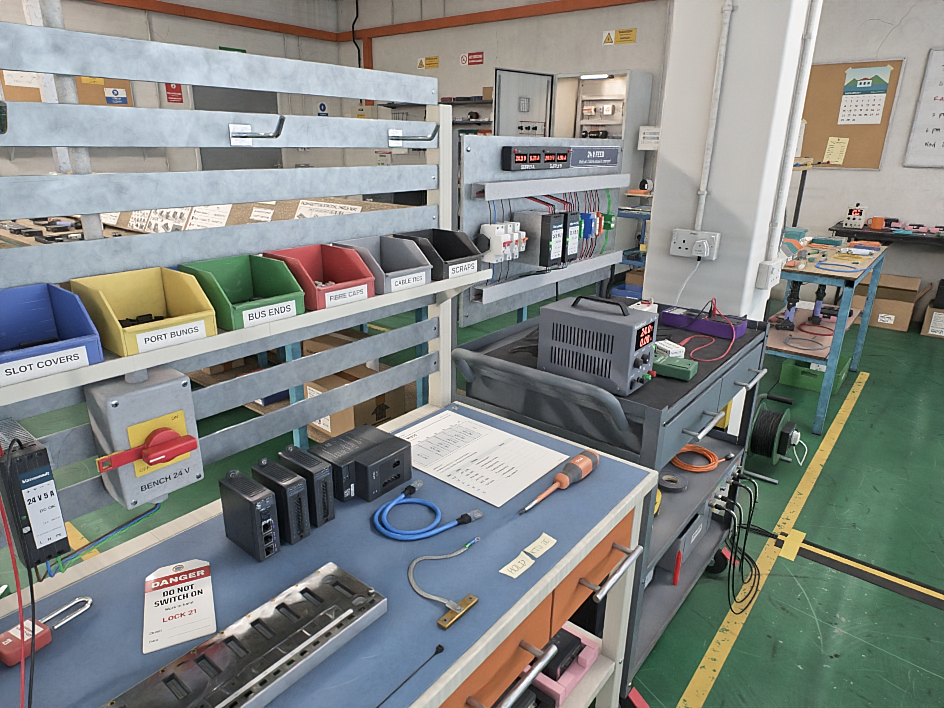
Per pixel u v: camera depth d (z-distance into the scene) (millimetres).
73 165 683
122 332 631
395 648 670
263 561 805
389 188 1045
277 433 971
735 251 1917
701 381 1387
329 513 886
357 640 680
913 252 4886
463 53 7131
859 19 4741
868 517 2330
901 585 1955
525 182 1452
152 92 6678
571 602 898
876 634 1770
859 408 3304
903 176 4807
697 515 1997
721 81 1823
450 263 1010
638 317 1277
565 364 1347
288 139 873
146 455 704
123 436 710
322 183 935
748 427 1843
